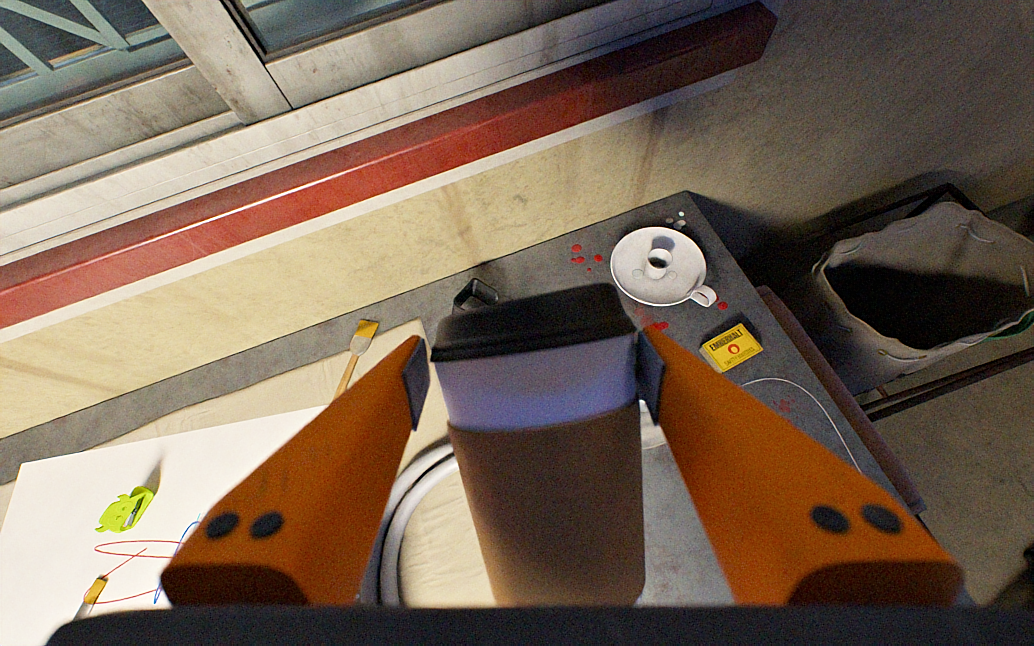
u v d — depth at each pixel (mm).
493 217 482
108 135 313
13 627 441
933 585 54
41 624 439
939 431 1084
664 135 458
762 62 414
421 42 303
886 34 437
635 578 118
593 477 108
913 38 456
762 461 69
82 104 291
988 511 1005
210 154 309
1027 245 628
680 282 504
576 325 106
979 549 978
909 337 863
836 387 501
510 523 112
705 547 397
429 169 353
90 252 324
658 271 495
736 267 508
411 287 549
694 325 485
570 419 107
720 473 76
